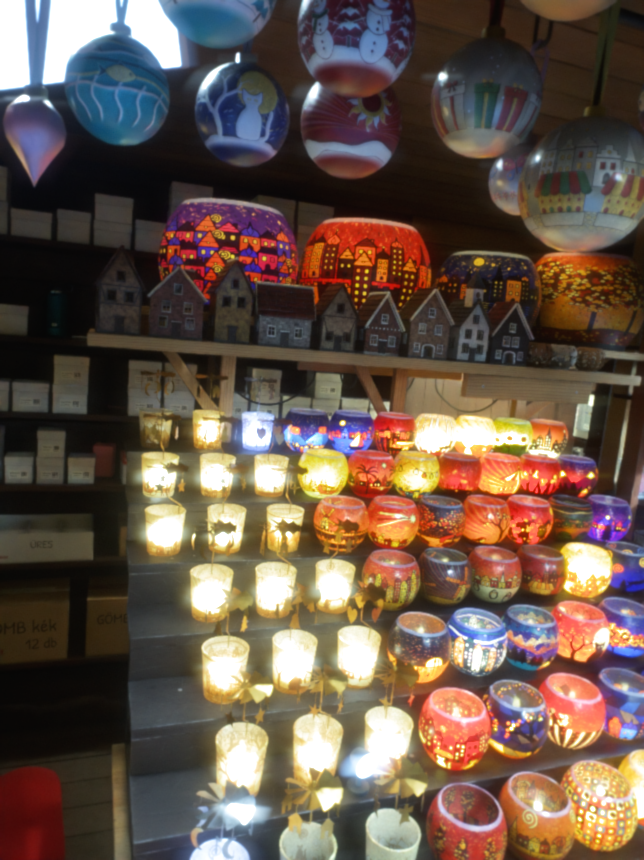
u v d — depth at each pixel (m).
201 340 1.151
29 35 0.415
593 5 0.208
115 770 1.419
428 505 1.307
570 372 1.414
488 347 1.376
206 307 1.275
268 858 0.849
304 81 1.446
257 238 1.244
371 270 1.330
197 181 2.547
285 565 1.135
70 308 2.473
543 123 1.575
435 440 1.528
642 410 1.817
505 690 1.077
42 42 0.418
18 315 2.245
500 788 0.966
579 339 1.590
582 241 0.427
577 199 0.406
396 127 0.476
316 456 1.321
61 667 2.703
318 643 1.092
